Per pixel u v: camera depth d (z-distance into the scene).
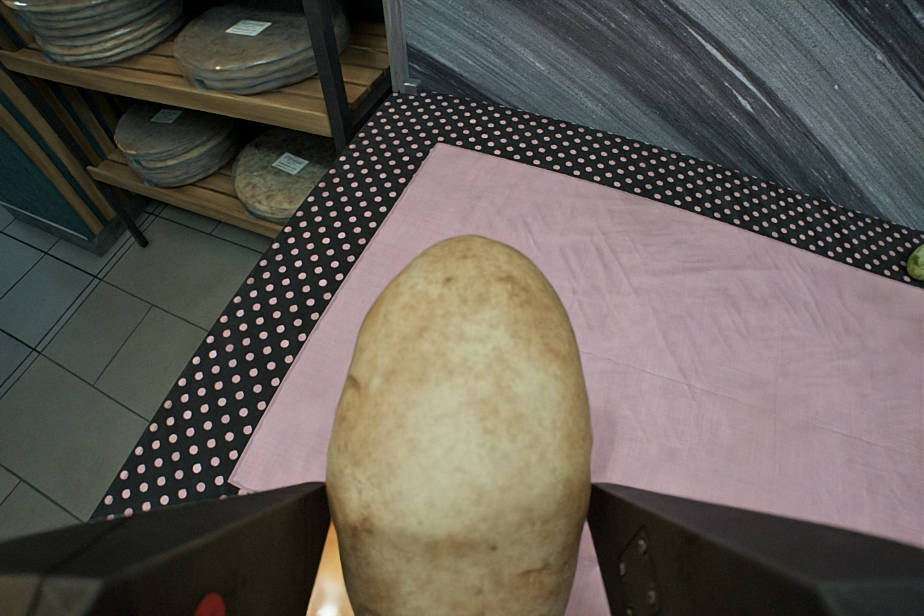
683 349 0.462
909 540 0.353
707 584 0.060
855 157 0.518
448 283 0.115
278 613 0.084
